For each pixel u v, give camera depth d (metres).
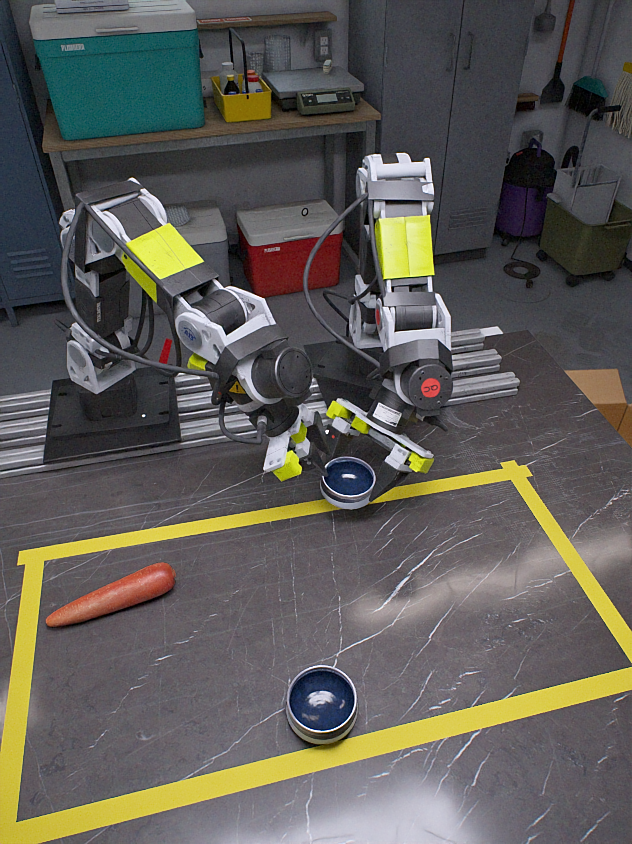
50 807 0.642
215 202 3.041
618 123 3.071
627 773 0.661
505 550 0.875
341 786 0.655
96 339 0.658
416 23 2.559
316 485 0.969
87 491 0.964
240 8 2.779
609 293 3.117
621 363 2.688
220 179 3.218
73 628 0.792
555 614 0.801
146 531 0.905
